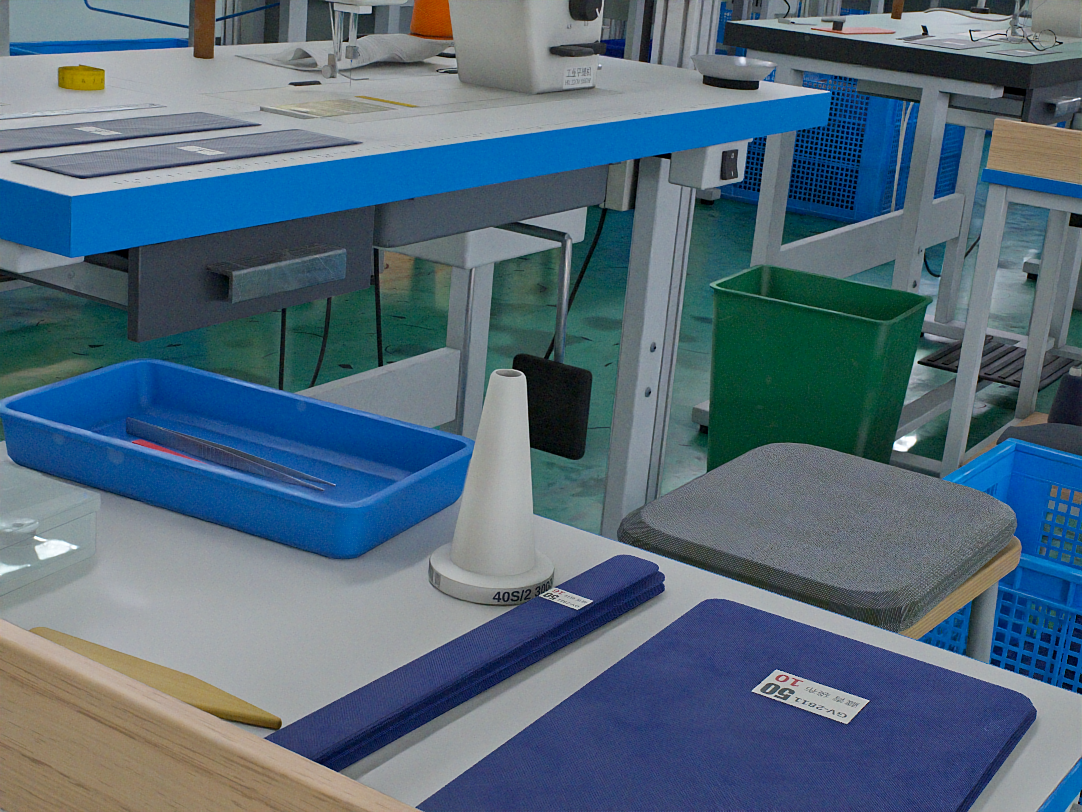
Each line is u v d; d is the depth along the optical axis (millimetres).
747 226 5214
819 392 2749
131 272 1178
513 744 684
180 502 901
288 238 1298
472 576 837
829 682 766
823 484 1472
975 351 2475
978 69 2764
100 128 1332
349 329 3684
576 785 658
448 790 646
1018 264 5027
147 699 568
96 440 910
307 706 719
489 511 833
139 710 566
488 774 660
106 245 1123
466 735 708
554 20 1772
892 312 2891
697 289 4344
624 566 861
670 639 793
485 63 1796
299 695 728
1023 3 8637
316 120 1481
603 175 1882
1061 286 3842
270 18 4159
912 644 835
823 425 2762
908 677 779
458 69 1823
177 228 1175
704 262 4662
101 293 1209
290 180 1263
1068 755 738
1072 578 1823
